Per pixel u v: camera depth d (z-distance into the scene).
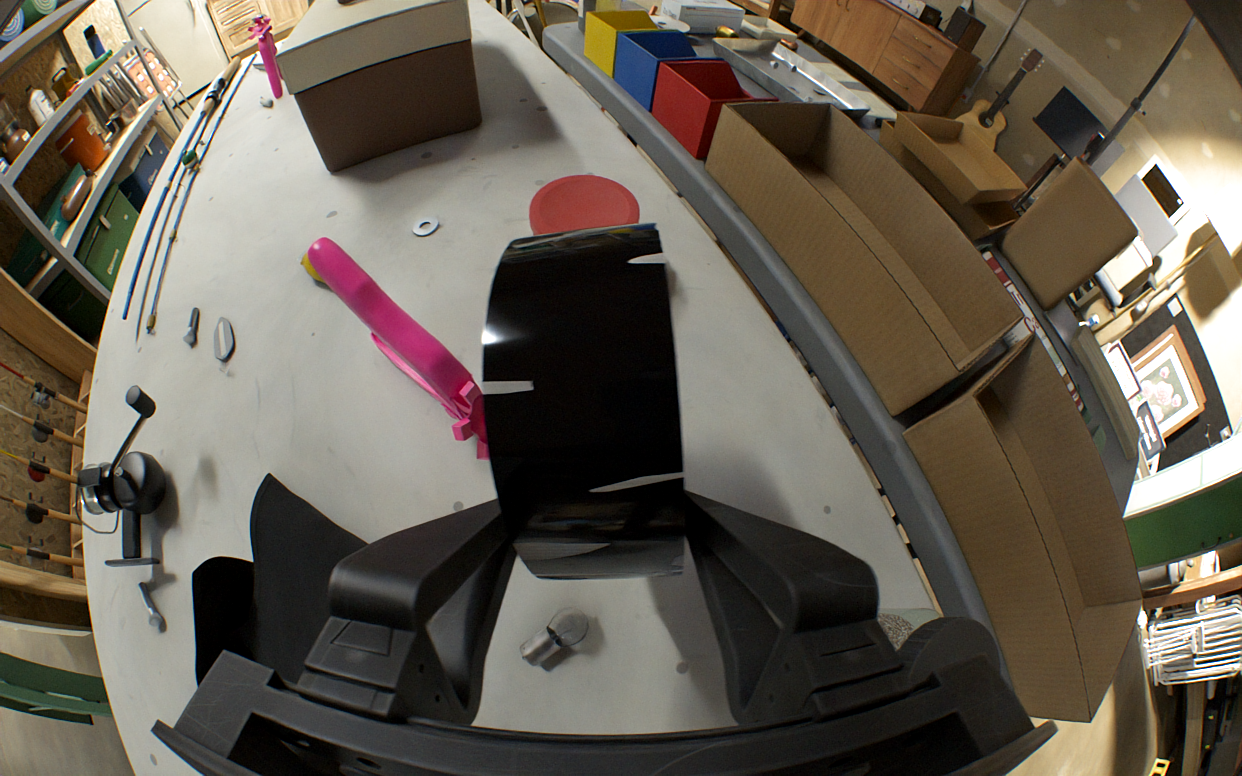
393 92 0.329
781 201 0.336
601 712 0.214
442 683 0.070
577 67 0.533
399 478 0.259
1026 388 0.299
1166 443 1.098
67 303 0.668
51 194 0.470
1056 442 0.276
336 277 0.189
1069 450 0.262
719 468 0.285
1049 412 0.278
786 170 0.313
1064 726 0.724
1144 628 0.863
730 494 0.278
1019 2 1.015
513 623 0.232
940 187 0.457
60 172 0.552
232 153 0.401
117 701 0.128
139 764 0.108
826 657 0.059
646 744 0.050
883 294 0.278
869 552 0.268
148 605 0.174
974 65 1.558
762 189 0.351
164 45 1.294
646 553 0.112
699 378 0.311
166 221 0.342
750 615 0.100
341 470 0.256
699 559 0.121
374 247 0.336
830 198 0.420
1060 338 0.402
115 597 0.170
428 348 0.209
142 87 0.939
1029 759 0.690
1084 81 0.962
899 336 0.278
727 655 0.095
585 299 0.103
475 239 0.347
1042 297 0.413
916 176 0.489
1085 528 0.250
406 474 0.261
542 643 0.214
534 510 0.104
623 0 1.921
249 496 0.237
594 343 0.099
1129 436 0.335
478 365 0.298
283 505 0.219
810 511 0.278
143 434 0.235
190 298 0.297
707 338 0.326
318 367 0.284
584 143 0.418
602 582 0.248
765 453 0.292
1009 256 0.444
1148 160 0.816
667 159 0.445
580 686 0.220
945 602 0.282
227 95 0.496
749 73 0.536
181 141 0.430
